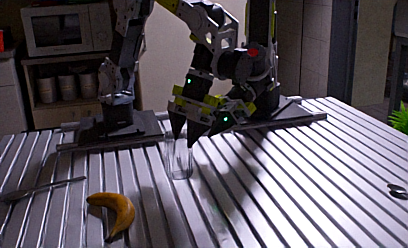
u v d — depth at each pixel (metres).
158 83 2.142
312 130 1.181
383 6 3.458
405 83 3.827
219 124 0.914
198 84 0.876
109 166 0.998
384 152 1.004
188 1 0.861
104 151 1.086
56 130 1.255
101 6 2.211
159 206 0.837
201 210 0.813
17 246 0.711
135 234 0.729
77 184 0.917
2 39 2.117
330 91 2.363
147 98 2.154
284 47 2.867
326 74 2.374
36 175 0.968
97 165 1.006
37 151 1.105
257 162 1.011
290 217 0.758
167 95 2.176
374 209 0.769
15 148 1.132
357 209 0.772
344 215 0.755
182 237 0.715
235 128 1.185
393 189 0.829
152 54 2.083
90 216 0.790
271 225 0.752
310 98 1.464
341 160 0.976
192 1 0.868
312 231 0.714
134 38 1.047
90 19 2.219
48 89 2.373
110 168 0.987
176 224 0.753
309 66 2.557
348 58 2.307
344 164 0.964
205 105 0.844
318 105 1.375
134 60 1.103
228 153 1.040
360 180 0.877
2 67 2.130
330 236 0.698
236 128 1.185
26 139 1.196
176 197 0.869
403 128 2.166
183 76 2.164
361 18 3.444
